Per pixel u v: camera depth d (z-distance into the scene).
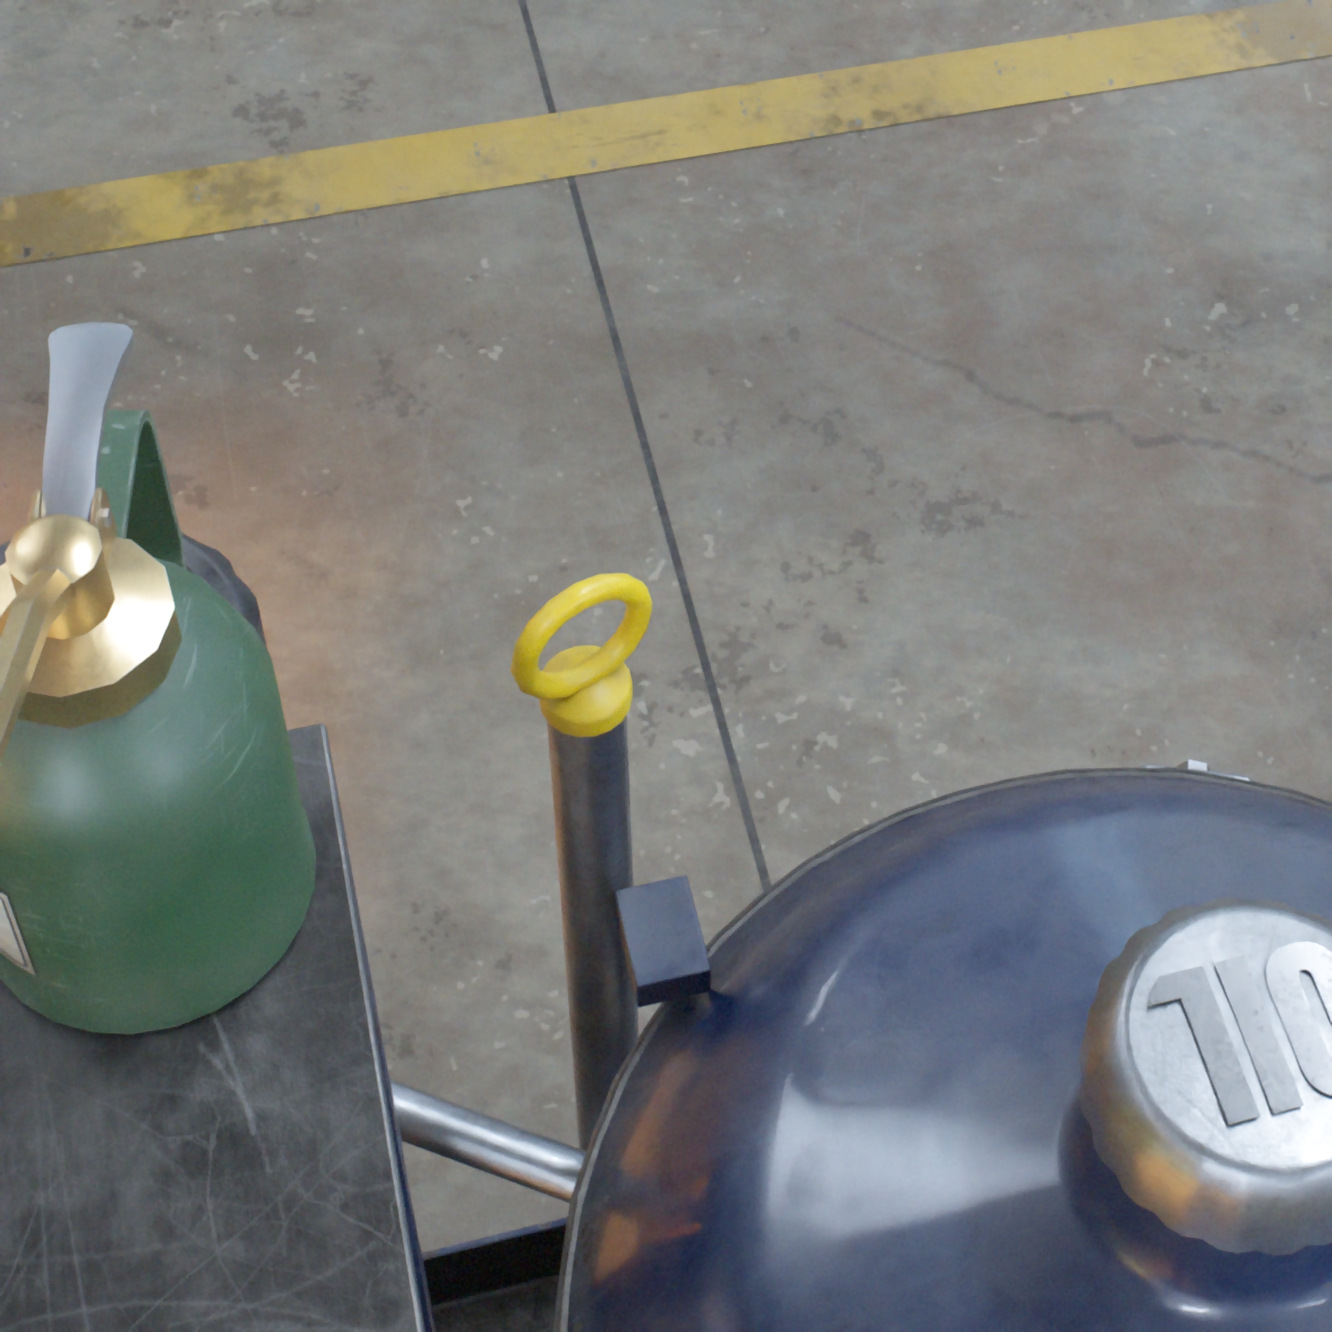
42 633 0.539
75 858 0.590
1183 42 2.198
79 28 2.138
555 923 1.628
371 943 1.612
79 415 0.601
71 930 0.610
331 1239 0.614
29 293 1.946
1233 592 1.825
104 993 0.631
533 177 2.053
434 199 2.033
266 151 2.057
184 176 2.033
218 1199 0.619
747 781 1.703
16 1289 0.603
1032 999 0.848
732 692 1.748
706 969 0.913
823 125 2.109
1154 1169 0.728
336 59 2.130
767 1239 0.811
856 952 0.878
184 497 1.830
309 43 2.141
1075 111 2.137
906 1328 0.784
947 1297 0.786
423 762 1.699
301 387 1.901
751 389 1.923
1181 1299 0.772
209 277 1.966
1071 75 2.164
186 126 2.070
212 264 1.975
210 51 2.128
